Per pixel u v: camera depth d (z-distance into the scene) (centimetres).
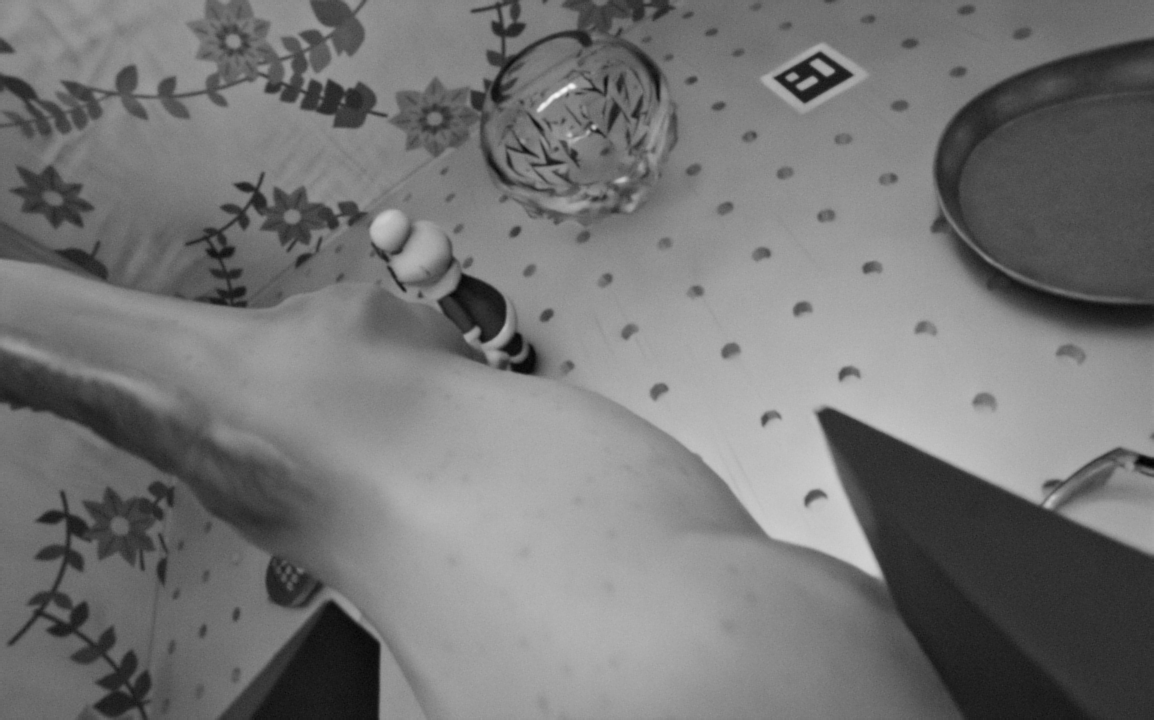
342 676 6.4
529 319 43.9
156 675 45.8
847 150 37.1
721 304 36.4
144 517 53.2
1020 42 34.2
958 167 31.4
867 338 30.7
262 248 63.2
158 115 48.5
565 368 40.9
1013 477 23.9
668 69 50.8
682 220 41.3
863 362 30.2
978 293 28.5
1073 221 27.0
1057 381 24.7
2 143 46.0
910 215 32.6
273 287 67.6
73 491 47.7
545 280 45.0
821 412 5.1
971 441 25.5
